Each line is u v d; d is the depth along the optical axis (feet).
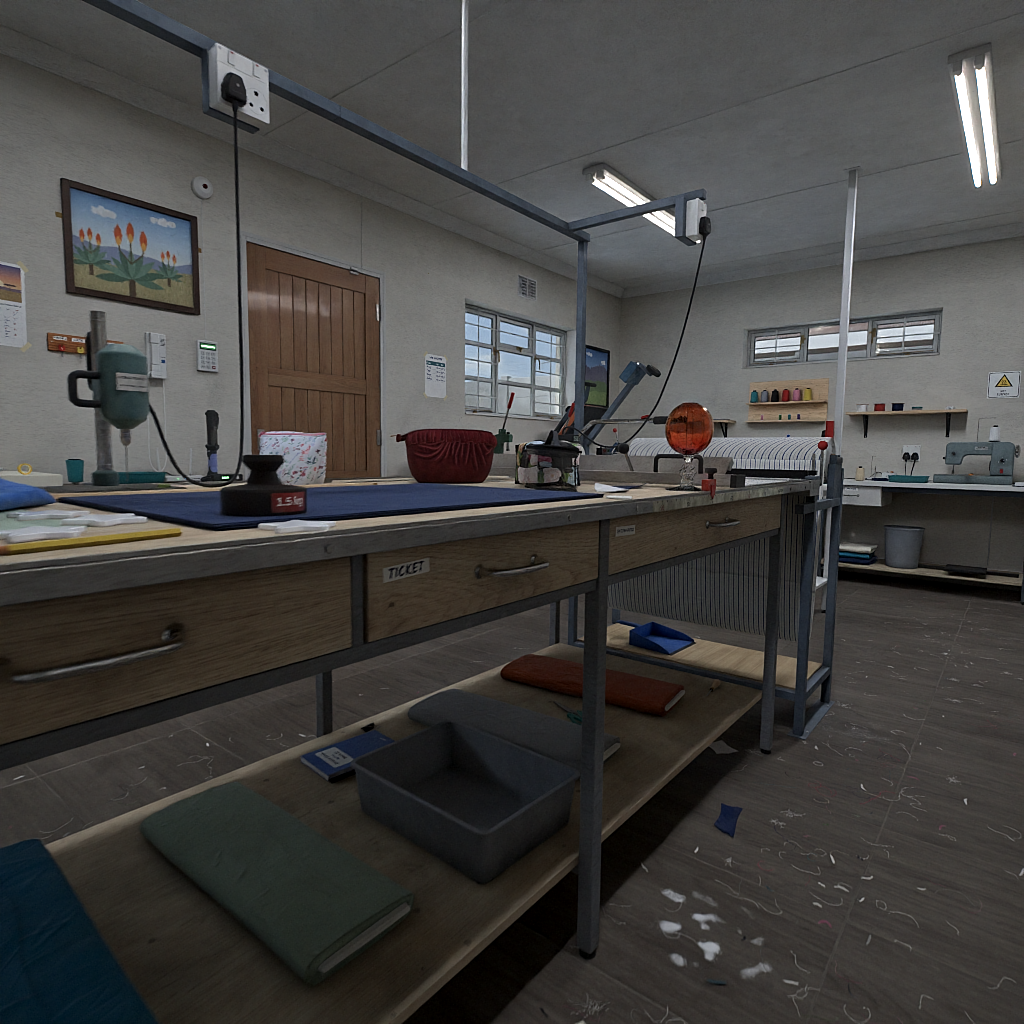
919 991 3.812
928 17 7.939
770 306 18.547
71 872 3.790
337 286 12.808
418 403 14.697
